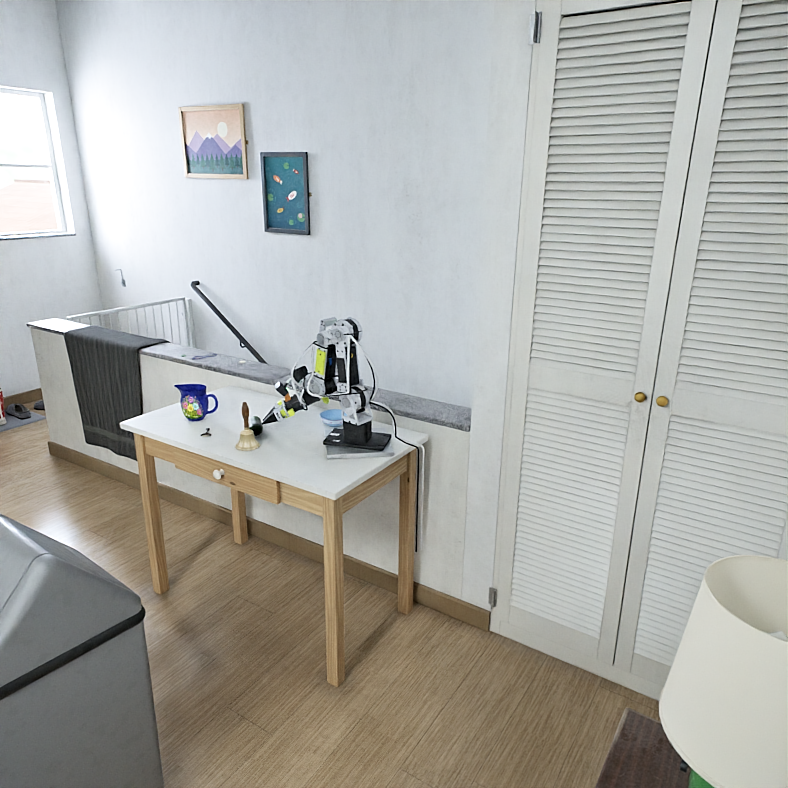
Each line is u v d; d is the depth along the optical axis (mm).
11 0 4190
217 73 3812
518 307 1979
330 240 3691
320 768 1857
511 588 2285
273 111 3665
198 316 4493
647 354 1807
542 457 2076
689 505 1866
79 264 4864
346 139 3452
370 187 3450
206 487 3142
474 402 2180
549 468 2081
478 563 2357
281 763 1872
